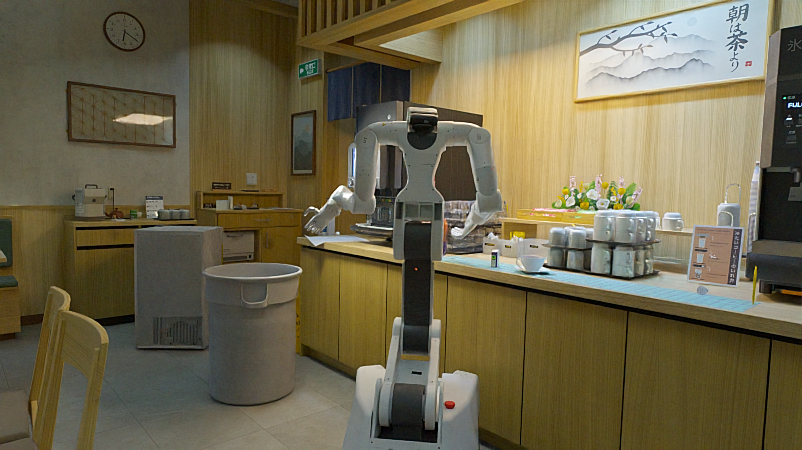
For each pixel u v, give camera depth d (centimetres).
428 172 208.1
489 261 254.4
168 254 359.8
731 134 246.1
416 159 208.9
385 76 443.5
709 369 164.9
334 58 514.7
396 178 294.1
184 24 485.0
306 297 350.3
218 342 276.6
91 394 124.6
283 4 511.7
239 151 529.2
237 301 269.8
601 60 292.0
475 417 206.9
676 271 237.0
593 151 298.7
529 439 217.4
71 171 433.4
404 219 206.2
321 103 511.9
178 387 299.9
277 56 549.7
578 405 199.9
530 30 328.3
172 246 359.5
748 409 157.1
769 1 231.3
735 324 156.5
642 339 180.7
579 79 302.4
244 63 526.1
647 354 179.5
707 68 251.7
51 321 183.4
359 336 306.0
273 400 282.2
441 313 254.3
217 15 504.7
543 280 206.6
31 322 421.8
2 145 401.9
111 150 452.1
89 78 437.3
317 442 239.5
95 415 125.5
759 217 182.9
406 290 212.7
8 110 402.8
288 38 556.8
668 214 234.3
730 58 244.2
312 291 344.3
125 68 454.8
